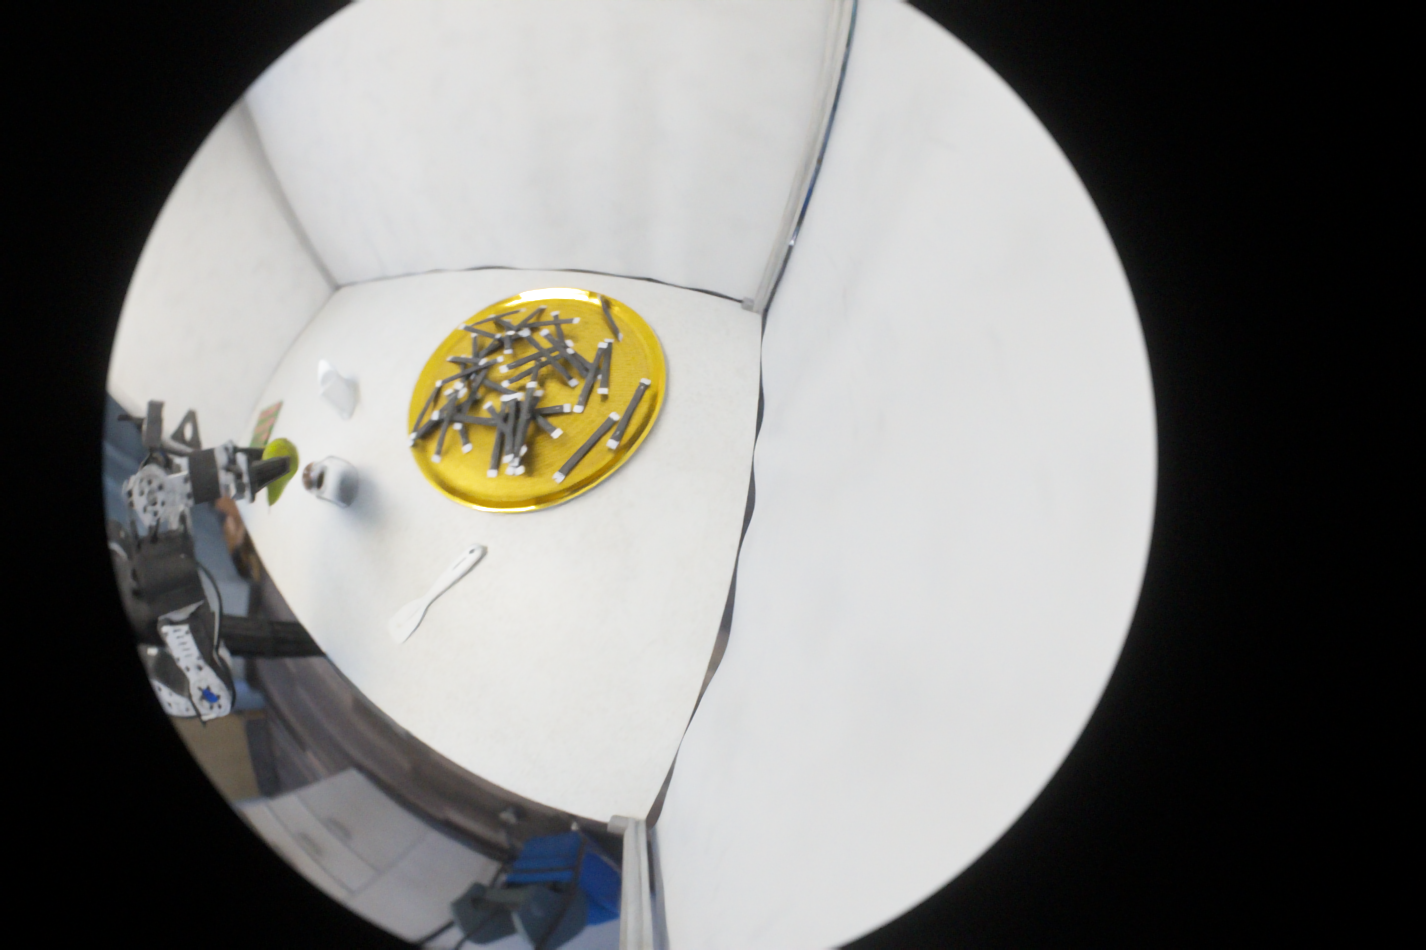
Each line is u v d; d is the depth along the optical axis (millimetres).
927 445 84
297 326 537
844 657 102
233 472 111
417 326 476
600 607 287
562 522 324
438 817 476
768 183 273
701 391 393
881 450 119
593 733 227
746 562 279
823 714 92
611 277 505
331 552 293
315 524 309
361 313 533
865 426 144
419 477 345
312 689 651
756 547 264
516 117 232
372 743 610
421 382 397
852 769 52
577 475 343
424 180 328
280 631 237
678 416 377
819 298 234
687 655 264
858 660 92
